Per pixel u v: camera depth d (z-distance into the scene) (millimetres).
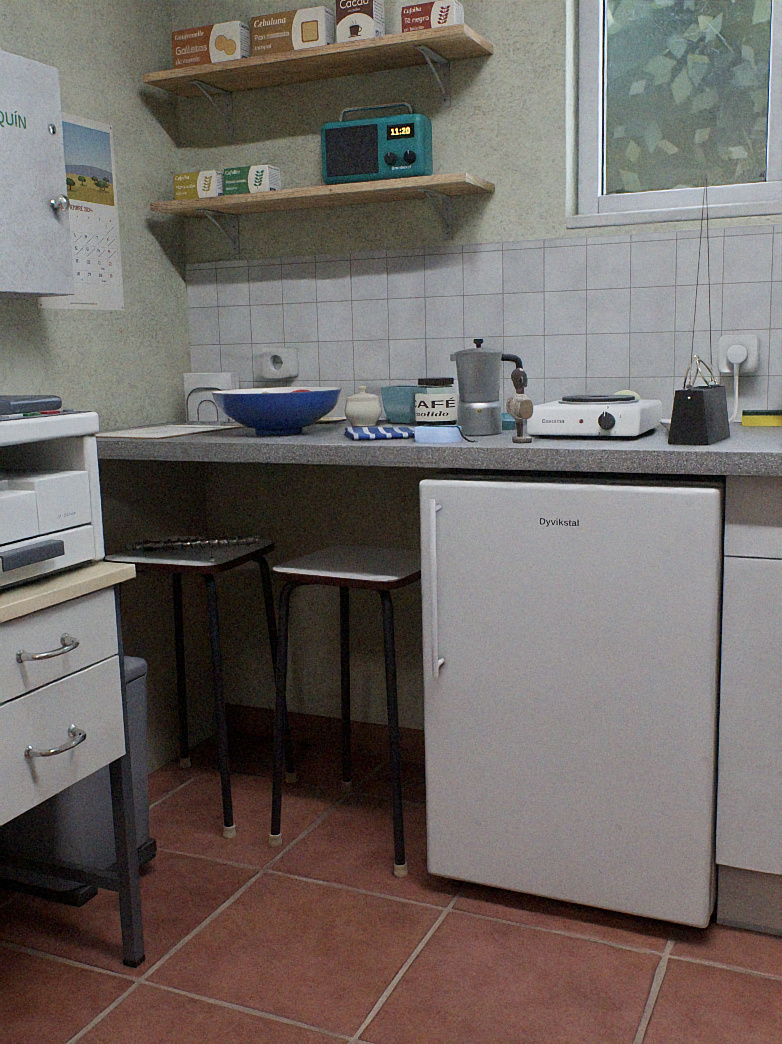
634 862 1918
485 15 2393
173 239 2771
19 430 1584
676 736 1847
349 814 2479
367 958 1896
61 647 1587
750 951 1886
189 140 2763
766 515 1762
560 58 2340
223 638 2980
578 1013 1726
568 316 2418
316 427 2469
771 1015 1707
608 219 2356
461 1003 1760
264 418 2218
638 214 2328
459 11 2313
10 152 2033
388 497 2693
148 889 2159
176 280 2791
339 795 2585
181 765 2778
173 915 2057
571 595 1884
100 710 1739
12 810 1565
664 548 1802
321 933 1981
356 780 2671
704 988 1783
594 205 2445
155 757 2764
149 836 2394
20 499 1603
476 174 2461
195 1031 1706
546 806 1972
